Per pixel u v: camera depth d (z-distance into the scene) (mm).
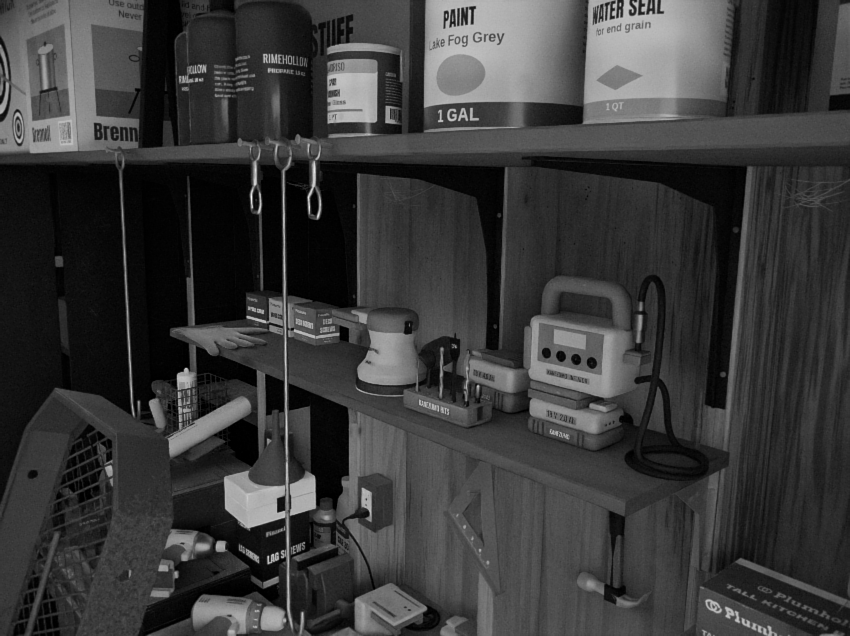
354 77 804
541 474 918
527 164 995
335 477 1965
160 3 1389
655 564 1255
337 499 1969
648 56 527
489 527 1308
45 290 2221
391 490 1628
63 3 1359
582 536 1367
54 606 2371
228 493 1700
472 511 1582
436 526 1677
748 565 964
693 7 518
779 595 895
